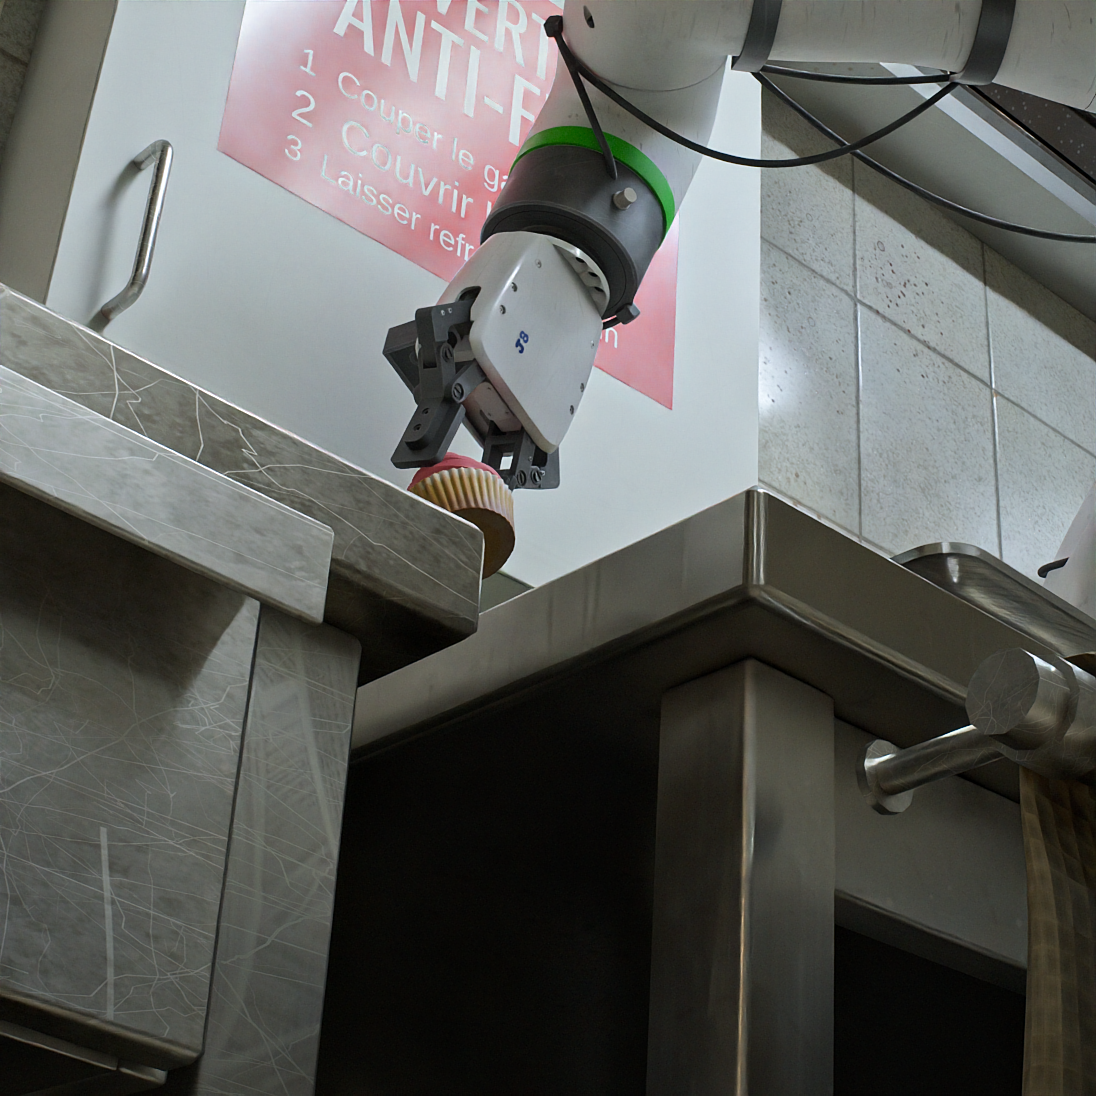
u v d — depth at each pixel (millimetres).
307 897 609
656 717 701
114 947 539
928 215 2208
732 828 632
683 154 1377
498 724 711
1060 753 585
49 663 561
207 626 602
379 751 739
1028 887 590
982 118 2153
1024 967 711
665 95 1350
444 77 1573
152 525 560
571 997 938
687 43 1317
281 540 588
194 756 581
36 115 1398
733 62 1364
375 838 798
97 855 547
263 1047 578
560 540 1467
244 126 1412
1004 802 738
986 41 1299
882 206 2152
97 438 558
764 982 606
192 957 554
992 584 722
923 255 2170
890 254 2127
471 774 745
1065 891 591
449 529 672
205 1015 550
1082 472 2223
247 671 606
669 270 1669
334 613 654
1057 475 2185
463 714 713
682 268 1682
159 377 615
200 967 555
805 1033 609
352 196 1458
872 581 673
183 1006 546
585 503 1499
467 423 1290
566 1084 1051
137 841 558
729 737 650
